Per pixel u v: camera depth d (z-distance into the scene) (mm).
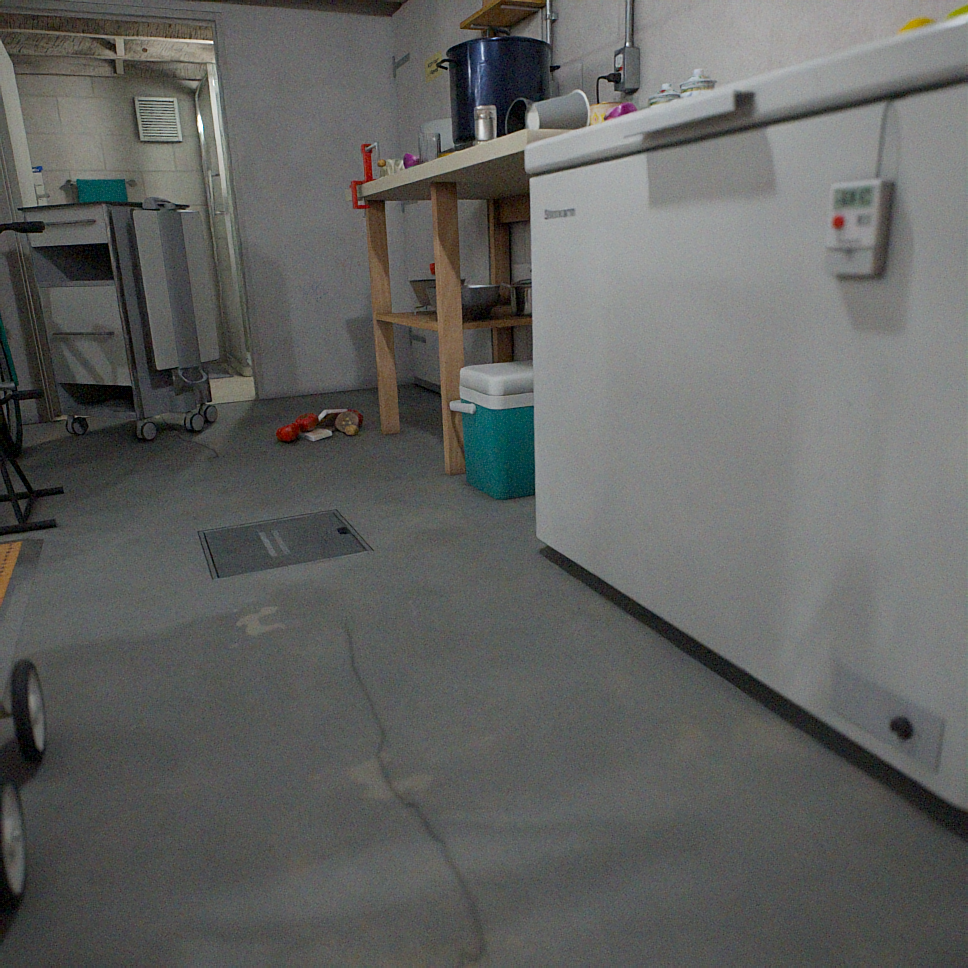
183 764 1080
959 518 824
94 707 1228
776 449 1049
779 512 1061
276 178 3687
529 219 2788
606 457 1439
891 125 829
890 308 862
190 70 4780
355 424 3101
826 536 992
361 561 1775
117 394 3427
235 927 812
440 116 3324
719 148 1063
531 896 836
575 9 2426
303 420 2996
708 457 1178
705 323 1140
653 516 1331
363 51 3703
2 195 3283
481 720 1153
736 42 1851
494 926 800
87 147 4755
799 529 1032
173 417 3539
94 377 3064
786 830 915
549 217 1498
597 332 1405
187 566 1787
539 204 1526
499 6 2566
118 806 1001
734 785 994
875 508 919
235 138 3578
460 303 2310
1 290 3363
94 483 2507
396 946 782
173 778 1051
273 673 1308
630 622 1436
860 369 909
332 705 1208
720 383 1130
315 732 1141
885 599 925
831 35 1615
